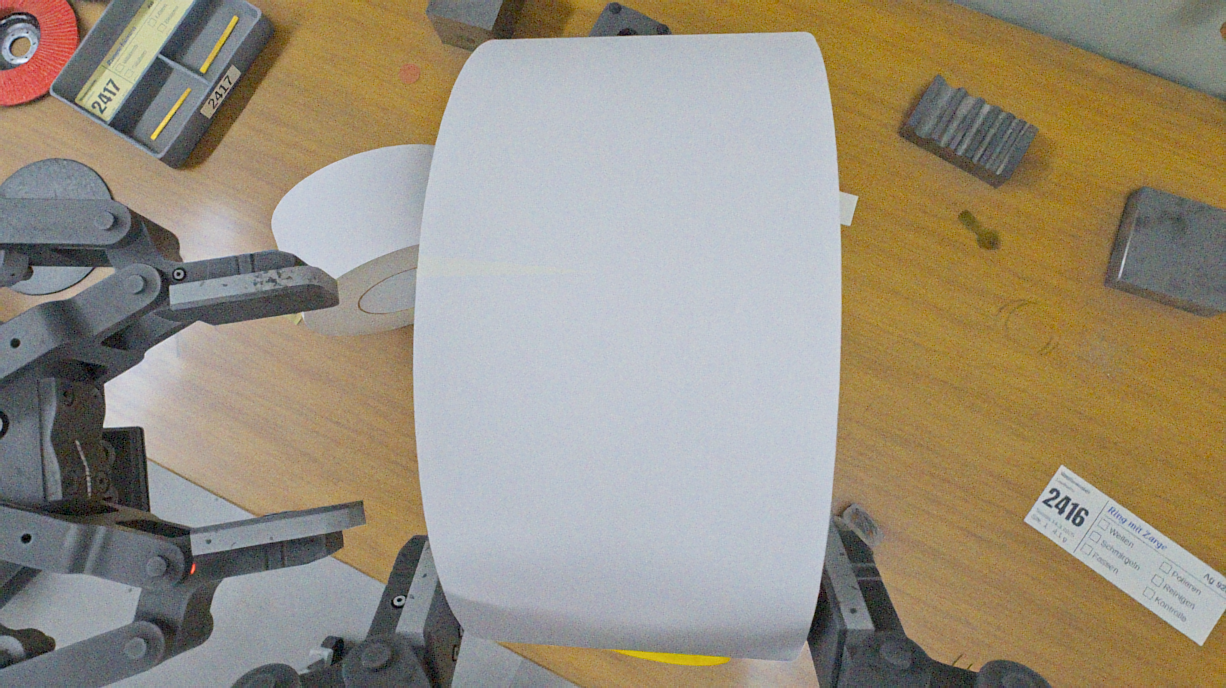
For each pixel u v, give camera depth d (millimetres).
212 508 1532
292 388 621
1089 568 551
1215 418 561
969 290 590
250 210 650
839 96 624
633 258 125
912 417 578
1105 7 575
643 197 128
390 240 472
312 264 484
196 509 1534
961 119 595
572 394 126
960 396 578
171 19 681
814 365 121
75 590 1526
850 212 607
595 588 141
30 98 677
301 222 487
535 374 126
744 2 645
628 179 129
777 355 121
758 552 131
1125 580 547
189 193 657
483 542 137
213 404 624
